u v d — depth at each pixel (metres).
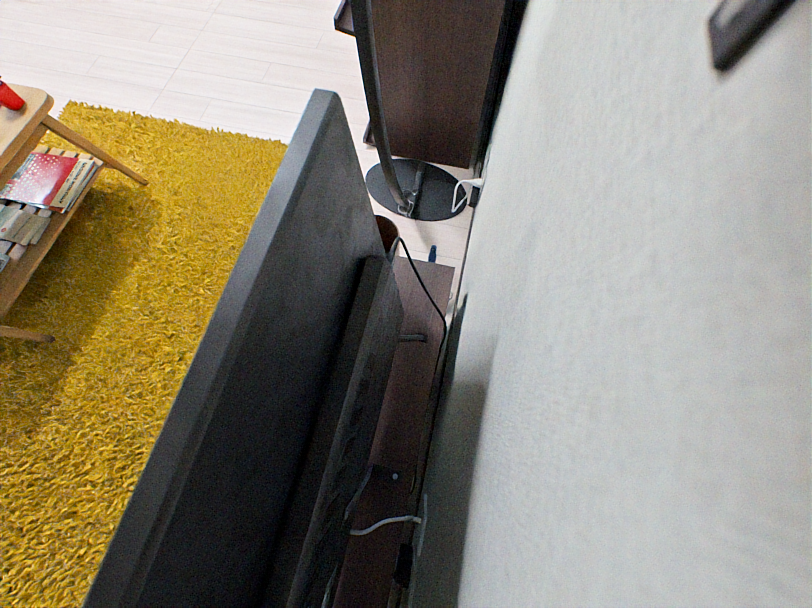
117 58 1.464
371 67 0.473
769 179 0.062
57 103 1.371
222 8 1.581
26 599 0.811
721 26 0.077
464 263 1.074
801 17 0.062
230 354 0.148
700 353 0.069
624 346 0.096
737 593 0.052
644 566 0.072
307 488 0.257
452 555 0.283
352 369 0.288
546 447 0.136
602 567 0.086
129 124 1.316
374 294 0.311
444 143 1.164
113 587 0.118
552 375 0.146
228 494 0.169
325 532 0.280
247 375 0.163
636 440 0.083
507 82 0.866
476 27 0.774
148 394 0.973
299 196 0.178
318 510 0.255
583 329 0.125
